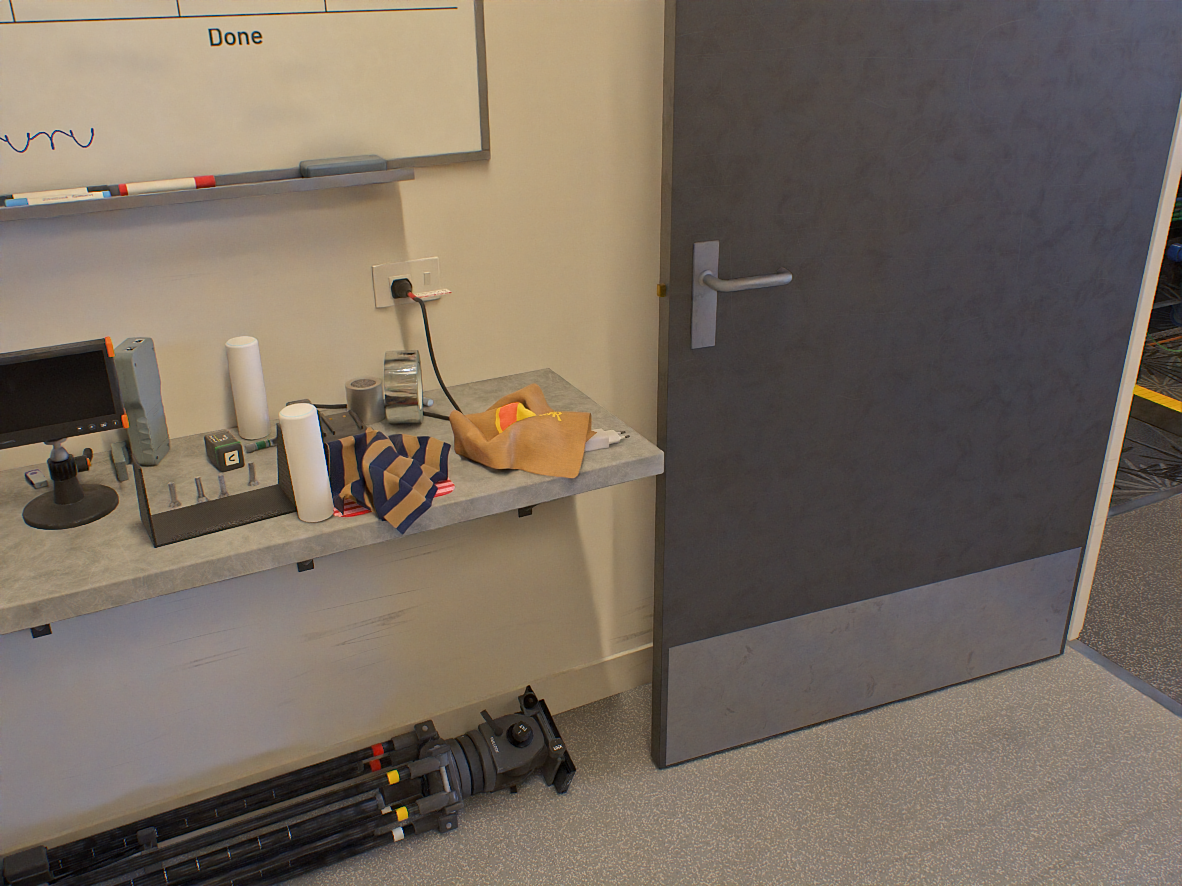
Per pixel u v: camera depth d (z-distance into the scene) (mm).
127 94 1517
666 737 2143
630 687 2416
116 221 1585
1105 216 2036
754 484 1976
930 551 2215
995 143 1878
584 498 2174
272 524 1474
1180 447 3553
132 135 1539
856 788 2131
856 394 1982
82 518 1475
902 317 1951
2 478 1608
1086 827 2033
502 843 2007
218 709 1964
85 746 1870
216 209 1643
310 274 1747
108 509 1503
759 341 1857
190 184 1577
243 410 1702
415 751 2084
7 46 1431
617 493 2209
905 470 2101
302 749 2082
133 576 1355
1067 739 2258
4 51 1431
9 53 1435
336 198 1721
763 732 2239
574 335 2021
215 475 1612
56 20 1445
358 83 1657
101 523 1480
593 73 1845
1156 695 2386
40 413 1439
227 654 1932
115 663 1839
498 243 1880
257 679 1979
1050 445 2224
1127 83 1933
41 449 1654
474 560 2105
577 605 2270
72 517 1475
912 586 2235
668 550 1962
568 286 1977
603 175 1926
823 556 2109
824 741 2257
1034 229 1985
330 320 1791
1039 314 2071
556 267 1951
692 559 1990
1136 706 2353
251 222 1674
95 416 1473
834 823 2047
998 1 1770
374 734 2136
